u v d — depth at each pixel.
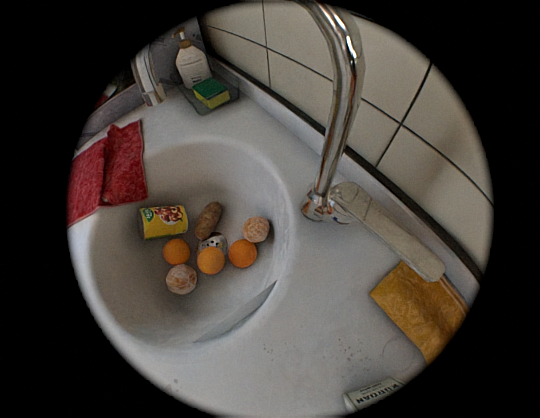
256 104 0.462
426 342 0.202
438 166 0.209
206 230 0.457
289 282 0.275
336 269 0.280
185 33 0.426
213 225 0.469
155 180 0.451
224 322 0.289
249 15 0.302
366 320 0.246
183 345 0.268
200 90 0.446
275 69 0.356
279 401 0.207
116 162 0.400
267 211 0.468
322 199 0.266
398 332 0.236
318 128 0.345
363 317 0.248
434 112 0.177
